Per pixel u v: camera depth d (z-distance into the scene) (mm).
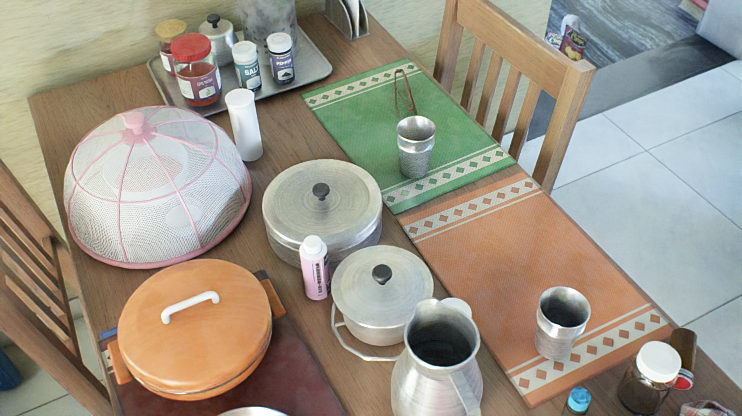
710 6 2796
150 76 1506
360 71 1499
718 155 2387
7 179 1266
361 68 1507
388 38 1585
